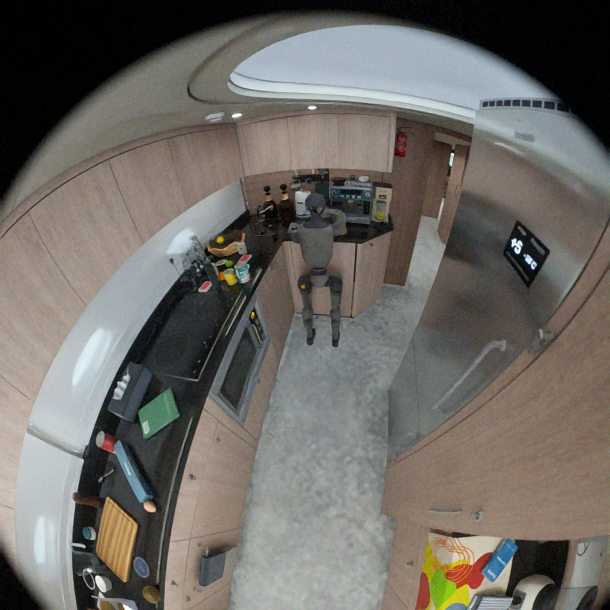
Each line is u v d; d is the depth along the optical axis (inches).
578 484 5.43
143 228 25.66
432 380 33.29
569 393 7.71
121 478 25.57
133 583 15.96
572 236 5.69
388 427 62.45
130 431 30.09
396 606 29.04
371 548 47.61
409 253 83.23
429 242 126.30
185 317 43.24
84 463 23.55
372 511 53.15
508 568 16.27
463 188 18.71
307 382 74.35
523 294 12.31
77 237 13.65
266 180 61.55
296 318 89.60
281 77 13.30
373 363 77.22
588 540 20.58
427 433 32.35
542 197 6.99
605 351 4.83
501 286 15.35
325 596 40.57
